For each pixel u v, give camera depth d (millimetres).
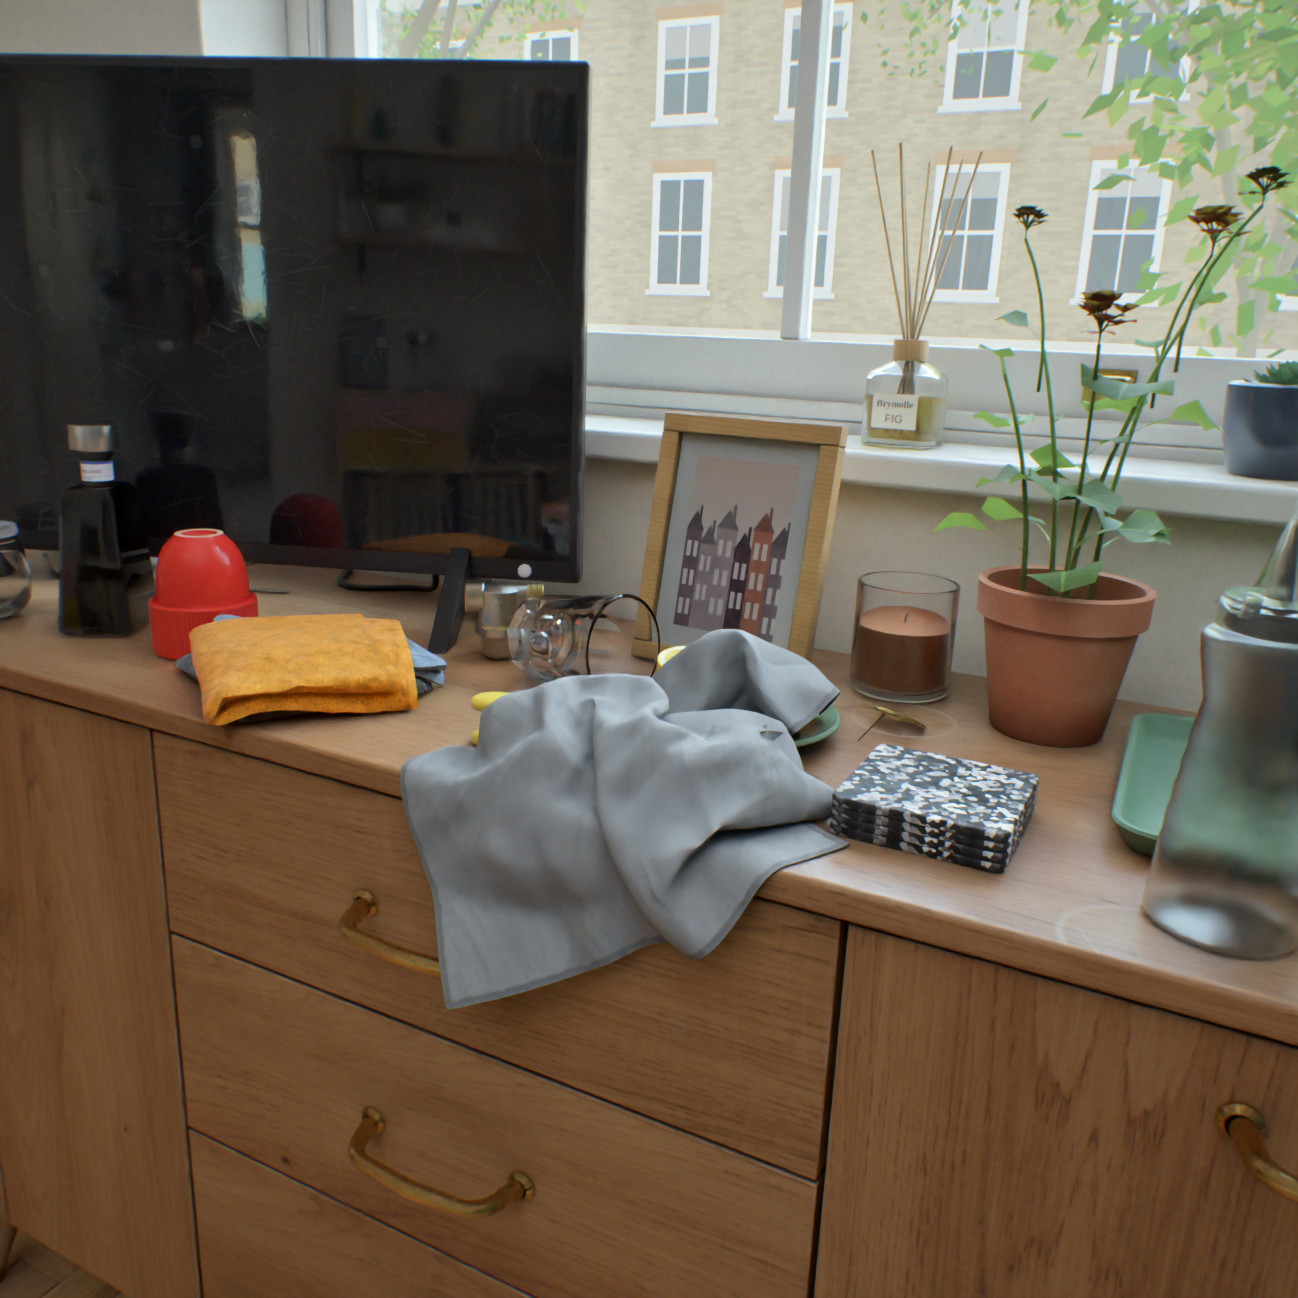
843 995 607
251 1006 850
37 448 1041
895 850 630
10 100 960
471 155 928
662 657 804
